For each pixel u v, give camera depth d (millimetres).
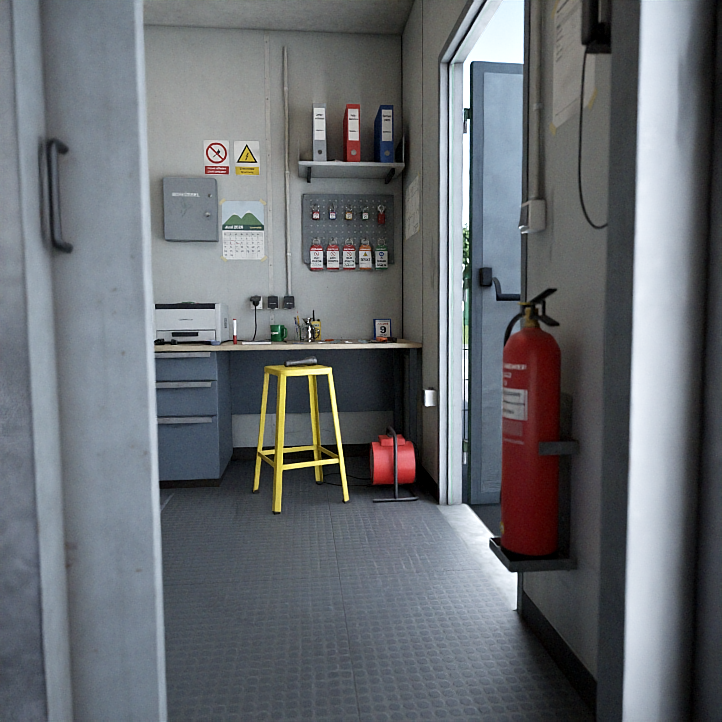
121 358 926
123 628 957
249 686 1409
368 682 1421
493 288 2647
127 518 945
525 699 1353
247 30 3464
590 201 1280
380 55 3549
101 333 920
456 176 2643
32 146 838
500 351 2673
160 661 976
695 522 943
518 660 1506
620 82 930
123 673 962
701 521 938
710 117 917
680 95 889
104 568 947
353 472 3341
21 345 822
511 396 1364
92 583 947
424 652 1546
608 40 1125
